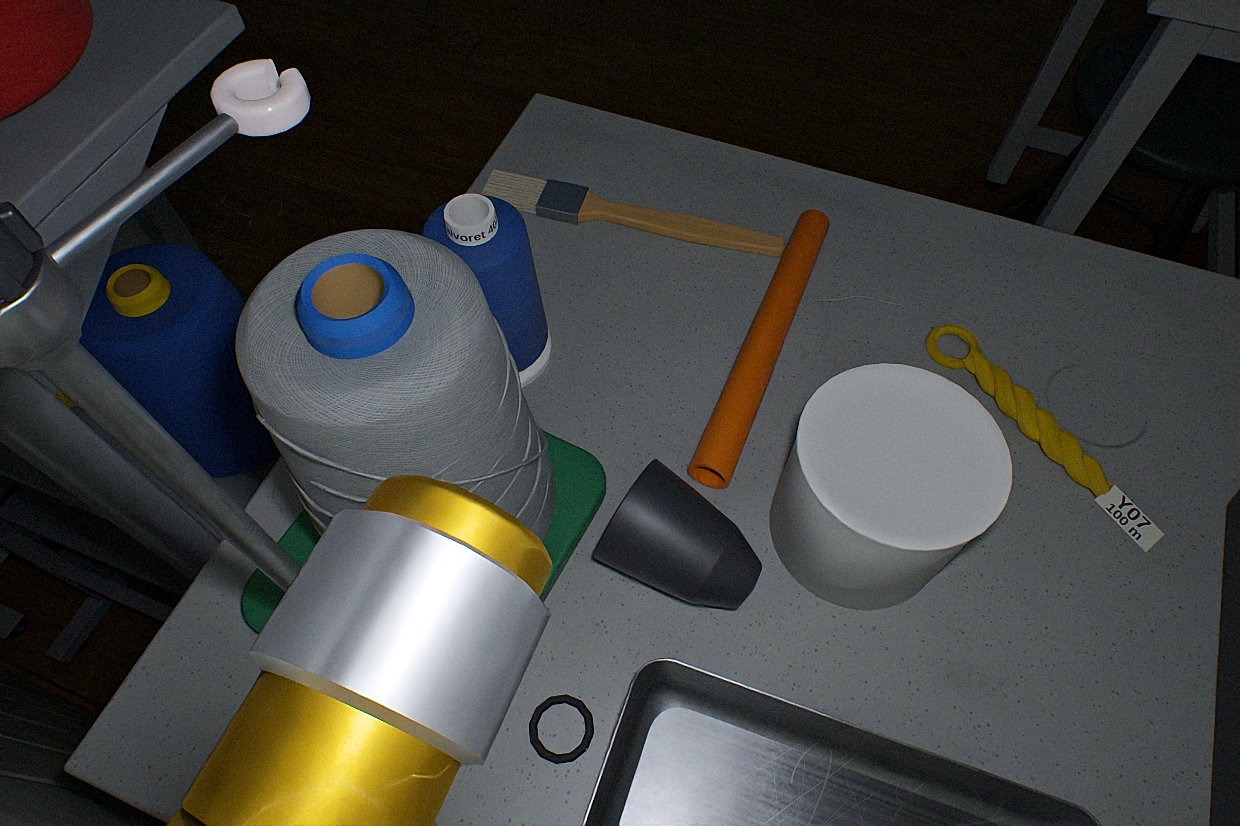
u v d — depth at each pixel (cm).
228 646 37.8
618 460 43.0
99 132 35.9
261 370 24.8
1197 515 41.3
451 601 7.1
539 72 185.9
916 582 35.8
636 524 35.6
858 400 35.0
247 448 59.6
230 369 54.6
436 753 7.0
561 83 183.9
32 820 34.0
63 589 121.8
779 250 49.8
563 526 39.3
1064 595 39.1
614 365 46.2
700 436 43.7
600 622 38.4
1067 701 36.5
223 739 7.0
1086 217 162.1
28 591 121.7
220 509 23.3
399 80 184.4
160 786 34.7
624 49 190.4
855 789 34.5
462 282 26.7
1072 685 36.9
